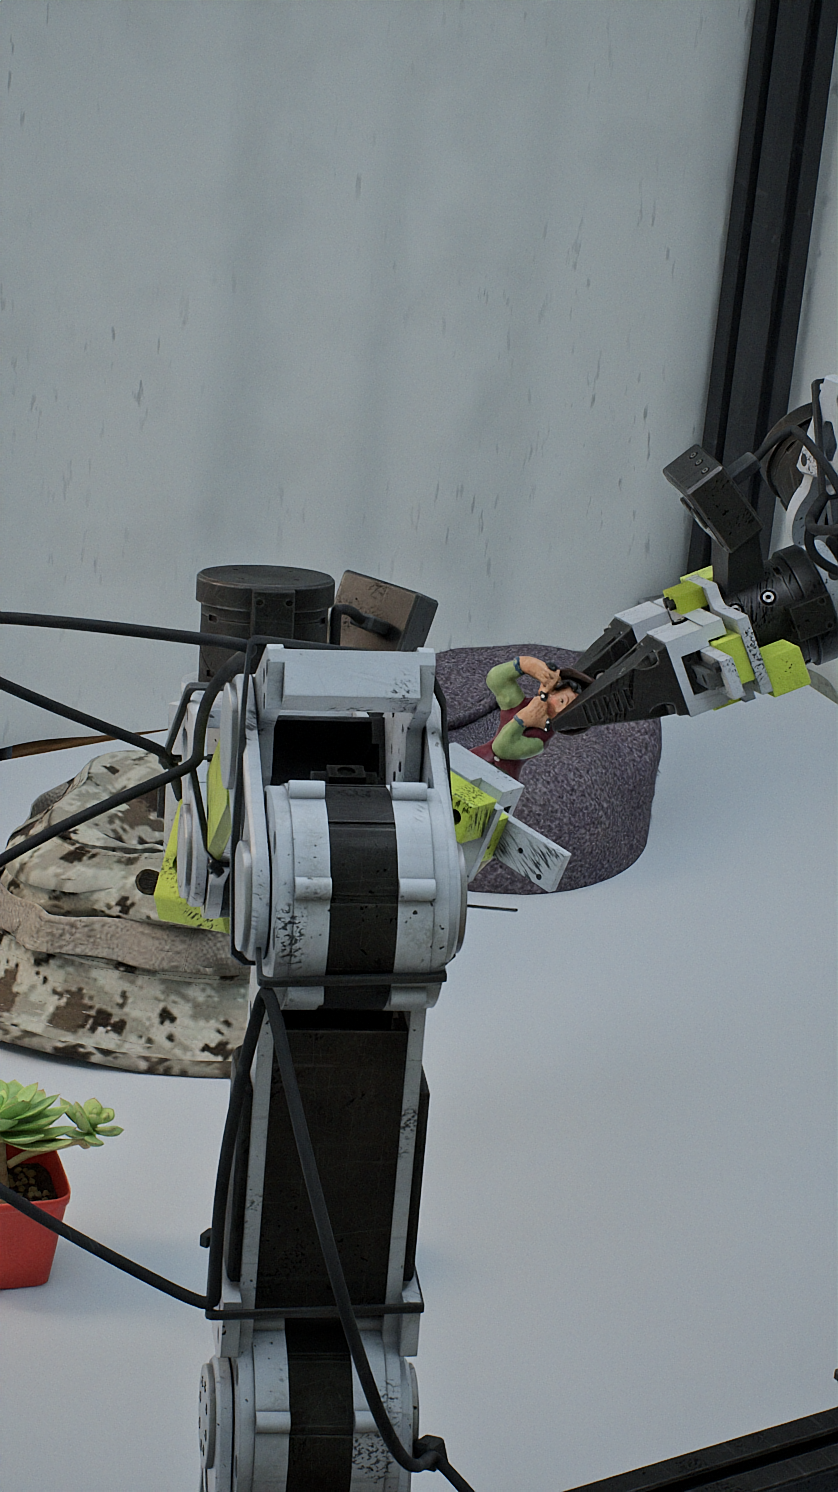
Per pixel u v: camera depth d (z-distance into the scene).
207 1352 1.963
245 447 2.547
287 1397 1.553
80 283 2.431
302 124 2.469
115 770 2.289
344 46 2.457
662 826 2.522
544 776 2.412
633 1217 2.107
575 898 2.425
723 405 2.705
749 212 2.648
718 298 2.696
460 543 2.658
